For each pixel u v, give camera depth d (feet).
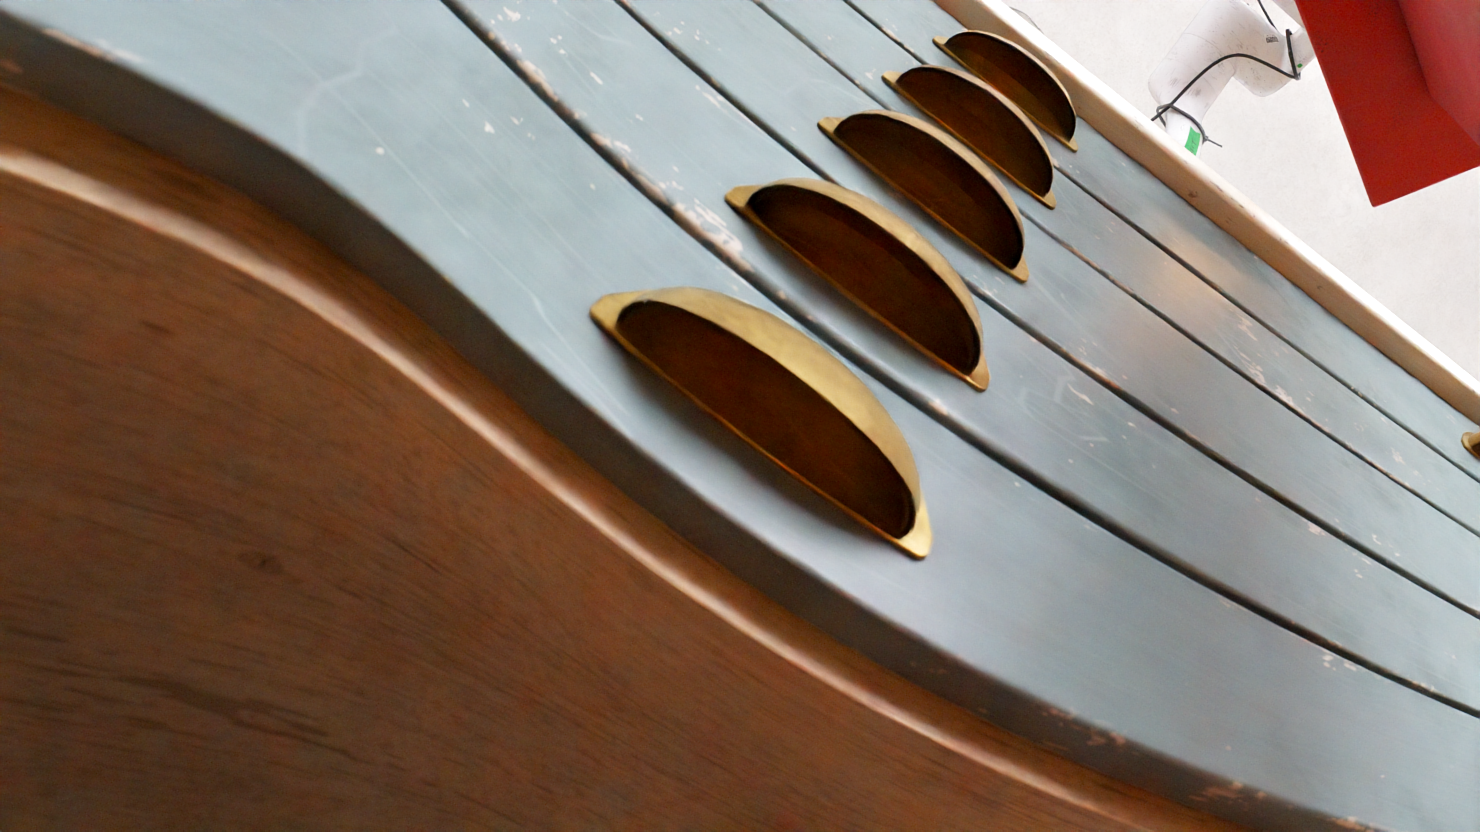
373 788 0.638
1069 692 0.627
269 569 0.535
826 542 0.588
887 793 0.608
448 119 0.574
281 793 0.636
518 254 0.550
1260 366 1.443
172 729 0.599
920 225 1.050
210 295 0.445
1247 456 1.166
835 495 0.624
